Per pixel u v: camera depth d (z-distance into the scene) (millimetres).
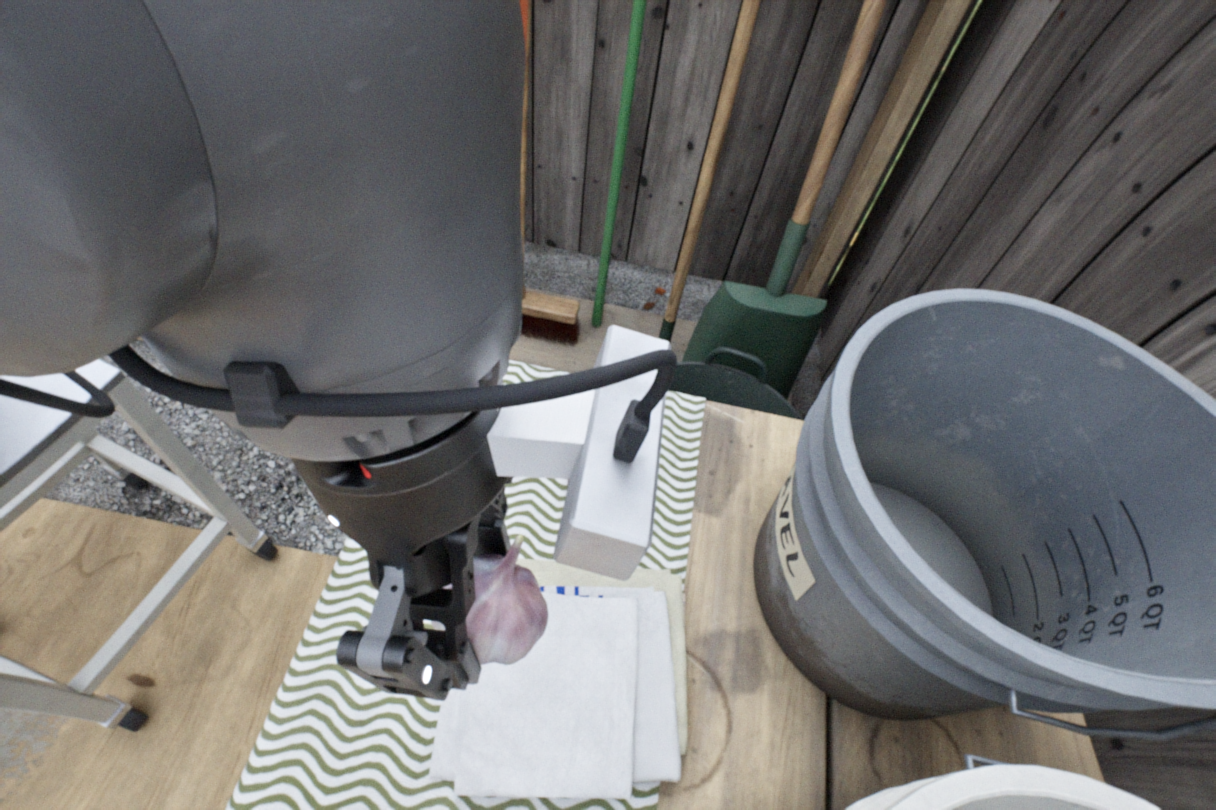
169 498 1398
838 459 359
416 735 475
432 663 246
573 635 506
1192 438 403
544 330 1680
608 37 1348
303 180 103
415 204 126
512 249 170
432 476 203
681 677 495
